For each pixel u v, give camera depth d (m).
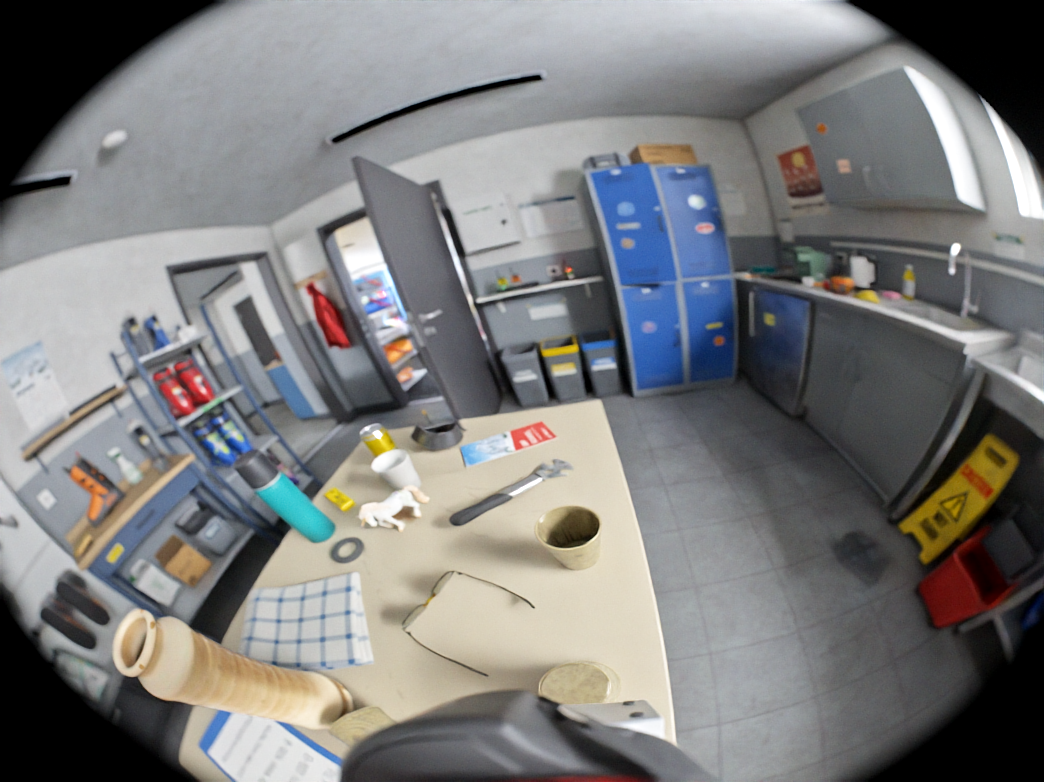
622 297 1.767
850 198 0.691
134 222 0.594
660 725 0.051
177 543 0.823
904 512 0.613
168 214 0.784
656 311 1.792
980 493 0.287
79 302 0.466
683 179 1.283
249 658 0.132
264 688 0.103
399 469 0.568
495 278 2.183
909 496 0.588
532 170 1.678
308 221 1.902
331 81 0.469
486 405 2.182
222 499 1.070
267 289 2.096
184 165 0.499
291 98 0.473
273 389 4.348
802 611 0.557
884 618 0.352
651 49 0.485
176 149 0.357
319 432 2.802
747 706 0.320
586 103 1.135
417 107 0.885
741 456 1.356
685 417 1.799
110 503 0.538
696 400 1.948
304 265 2.141
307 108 0.600
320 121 0.757
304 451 2.451
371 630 0.300
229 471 1.247
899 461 0.677
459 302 2.048
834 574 0.621
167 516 0.939
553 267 2.099
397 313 8.526
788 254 1.248
